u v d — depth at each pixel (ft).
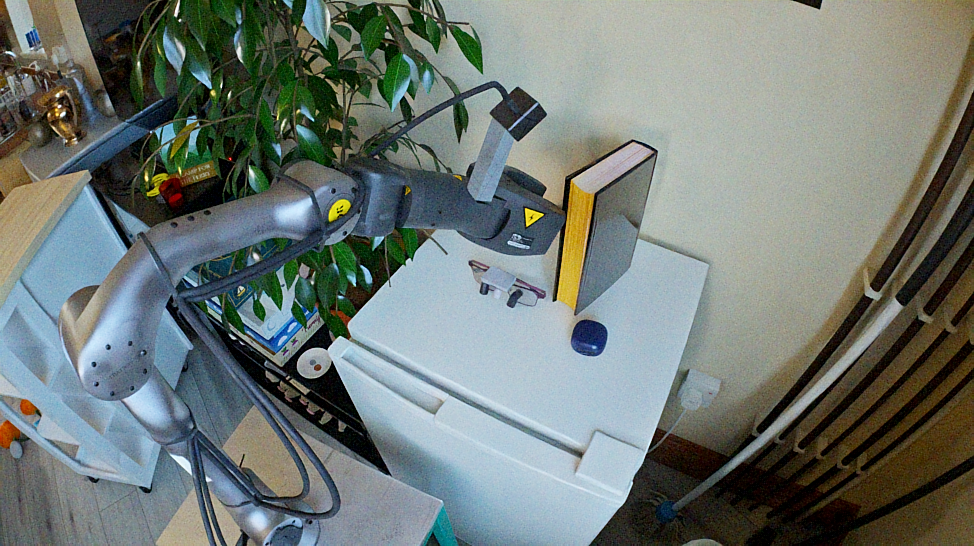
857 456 2.799
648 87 2.309
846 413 2.878
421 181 1.607
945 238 1.560
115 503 4.030
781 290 2.623
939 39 1.295
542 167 3.029
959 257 1.774
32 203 3.169
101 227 3.798
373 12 1.986
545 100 2.690
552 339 2.350
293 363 3.750
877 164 1.837
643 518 4.123
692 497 3.567
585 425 2.014
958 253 1.768
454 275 2.674
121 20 3.203
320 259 2.215
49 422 3.544
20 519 3.586
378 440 3.001
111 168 4.146
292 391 4.686
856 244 2.153
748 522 3.958
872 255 2.125
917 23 1.326
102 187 3.887
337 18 2.196
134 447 4.300
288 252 1.196
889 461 2.878
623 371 2.202
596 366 2.229
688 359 3.447
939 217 1.752
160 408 1.101
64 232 3.253
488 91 2.849
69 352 0.837
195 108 2.444
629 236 2.397
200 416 4.934
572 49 2.388
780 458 3.591
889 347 2.365
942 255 1.592
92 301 0.859
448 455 2.336
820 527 3.774
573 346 2.260
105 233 3.861
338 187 1.306
